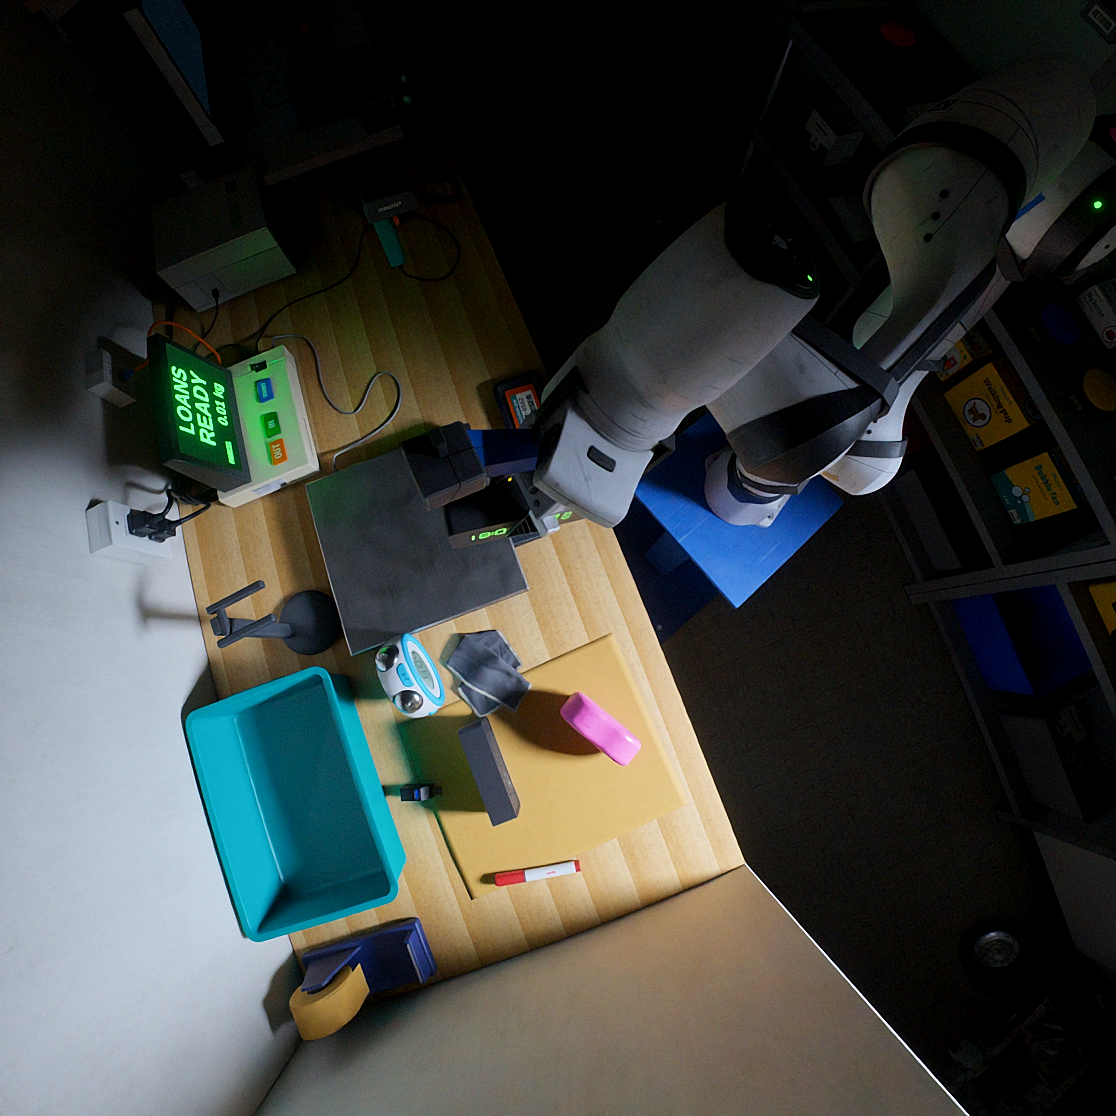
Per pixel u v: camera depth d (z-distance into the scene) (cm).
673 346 25.4
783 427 31.0
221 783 67.1
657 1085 39.2
